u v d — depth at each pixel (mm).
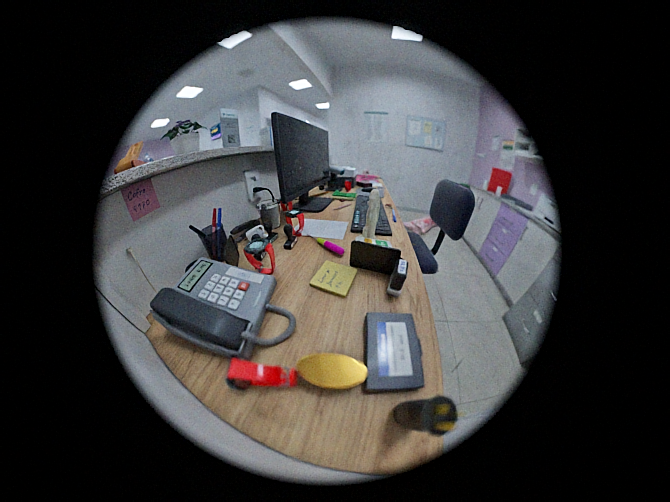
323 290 281
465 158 1754
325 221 541
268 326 218
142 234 185
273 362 170
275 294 275
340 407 122
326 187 1063
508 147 860
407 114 1702
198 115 2163
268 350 185
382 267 306
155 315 136
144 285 192
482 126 1219
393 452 67
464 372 532
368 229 396
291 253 385
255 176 523
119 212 125
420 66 1063
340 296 268
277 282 301
